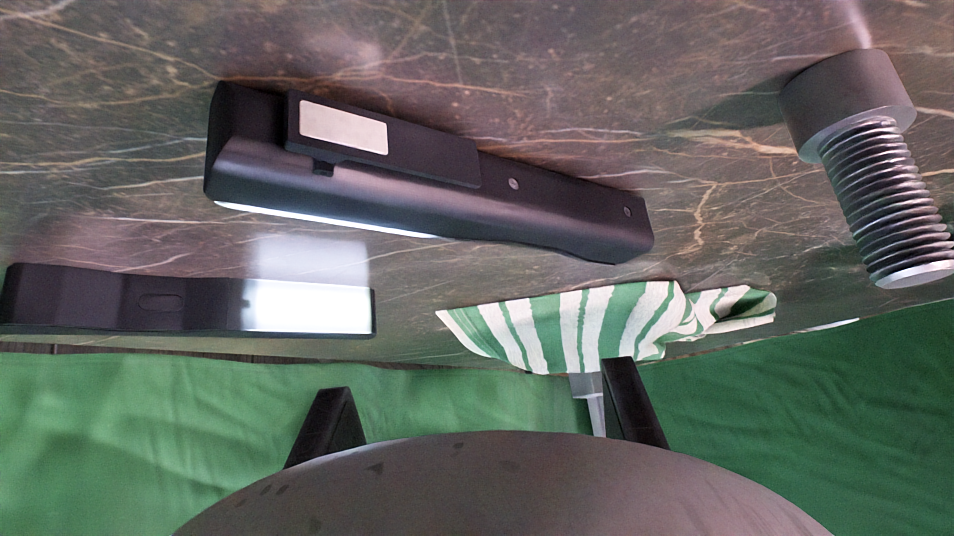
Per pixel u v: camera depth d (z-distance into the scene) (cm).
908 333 55.2
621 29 13.3
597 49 13.9
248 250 23.4
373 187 14.5
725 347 210.0
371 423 50.6
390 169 14.7
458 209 16.2
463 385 59.9
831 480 58.4
